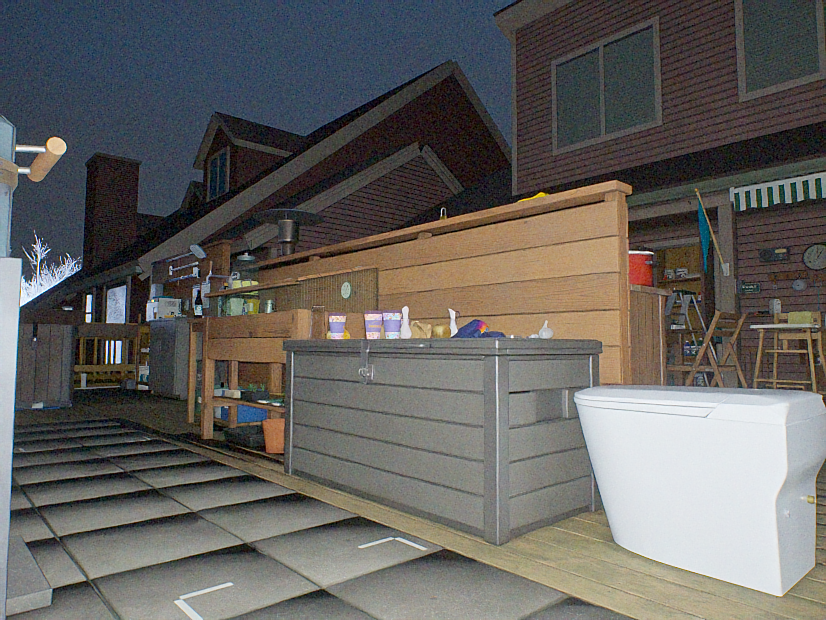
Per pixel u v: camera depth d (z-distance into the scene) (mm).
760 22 6955
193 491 2333
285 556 1621
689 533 1509
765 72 6889
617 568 1541
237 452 3184
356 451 2272
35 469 2716
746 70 7052
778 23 6805
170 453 3141
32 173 1103
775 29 6827
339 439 2364
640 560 1600
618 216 2216
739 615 1268
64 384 5383
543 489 1883
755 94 6942
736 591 1394
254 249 9830
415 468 2008
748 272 7211
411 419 2036
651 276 2525
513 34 9886
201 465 2839
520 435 1814
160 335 6550
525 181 9559
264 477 2587
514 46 9856
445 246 2911
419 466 1993
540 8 9334
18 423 4267
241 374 4602
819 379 6223
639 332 2400
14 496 2229
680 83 7668
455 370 1885
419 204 11976
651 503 1582
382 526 1897
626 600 1346
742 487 1404
